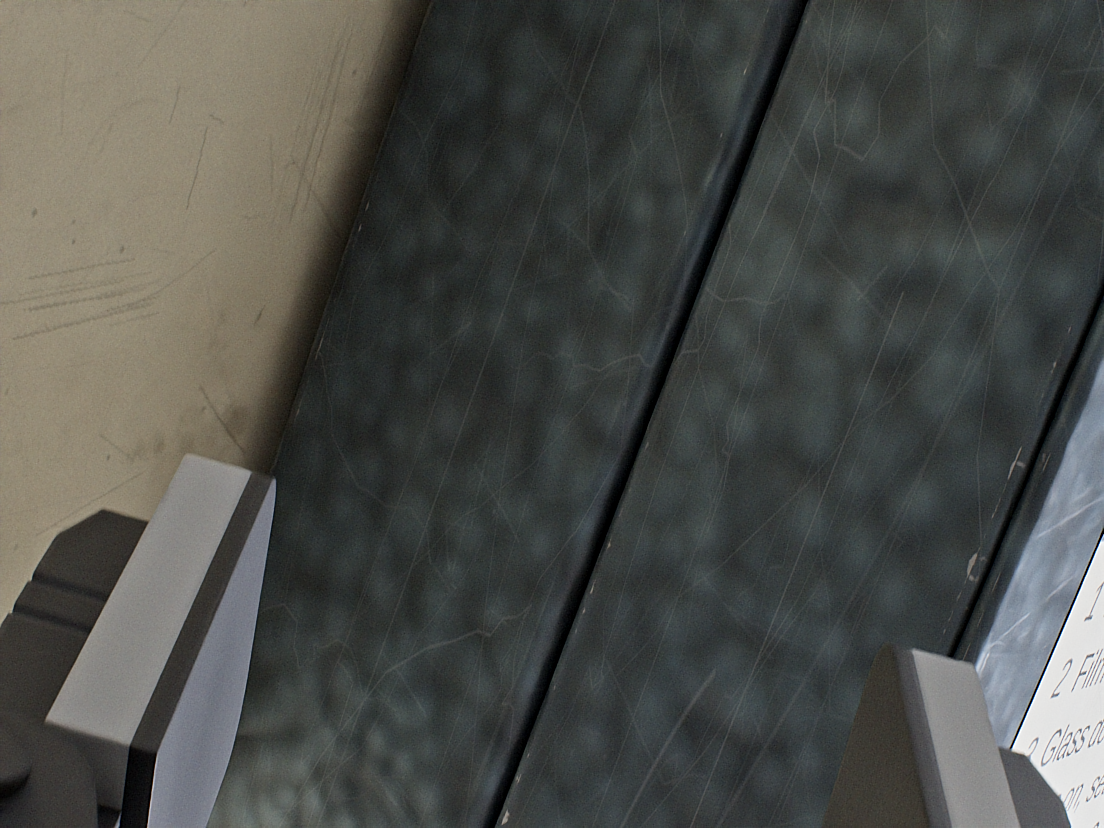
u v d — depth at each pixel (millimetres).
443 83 342
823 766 291
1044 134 274
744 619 300
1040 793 128
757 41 303
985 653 278
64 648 113
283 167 347
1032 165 275
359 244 352
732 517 302
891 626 285
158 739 101
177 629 111
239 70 329
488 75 336
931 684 129
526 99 331
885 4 290
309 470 357
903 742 124
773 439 299
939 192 283
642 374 314
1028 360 274
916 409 284
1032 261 274
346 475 352
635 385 315
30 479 329
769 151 301
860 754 135
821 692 292
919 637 282
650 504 312
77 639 115
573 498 321
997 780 120
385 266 348
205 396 356
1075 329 270
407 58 362
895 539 285
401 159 347
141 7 306
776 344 299
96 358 330
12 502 327
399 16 355
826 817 142
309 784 354
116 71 307
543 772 322
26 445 325
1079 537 291
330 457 354
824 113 296
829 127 295
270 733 361
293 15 333
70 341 323
